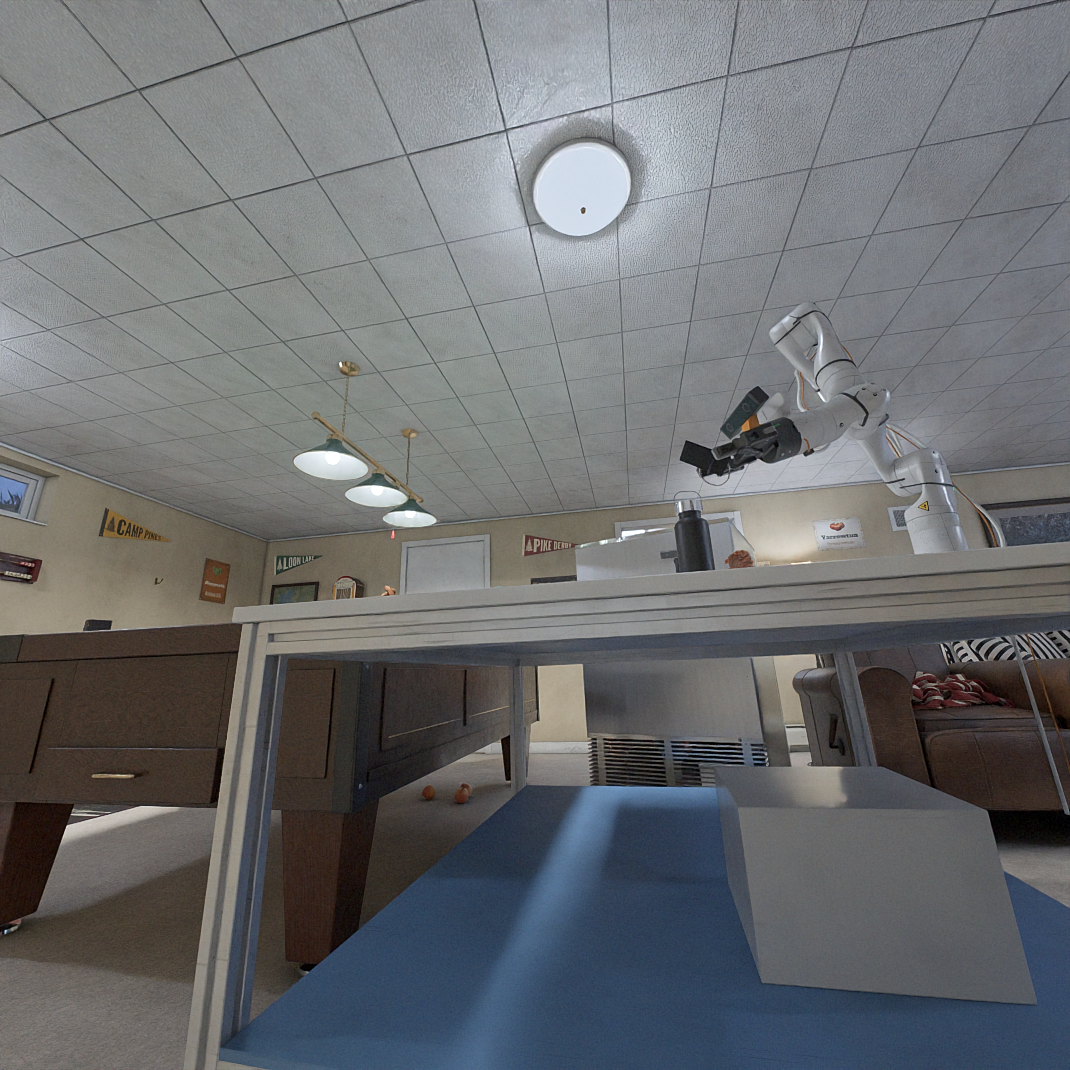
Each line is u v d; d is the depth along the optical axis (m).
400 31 1.201
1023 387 2.881
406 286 1.995
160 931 1.315
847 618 0.528
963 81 1.338
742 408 0.863
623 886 0.958
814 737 2.420
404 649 0.676
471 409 2.928
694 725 2.082
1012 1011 0.566
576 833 1.293
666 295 2.090
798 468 3.963
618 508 4.696
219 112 1.356
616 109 1.388
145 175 1.517
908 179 1.614
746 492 4.463
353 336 2.272
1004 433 3.466
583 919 0.834
